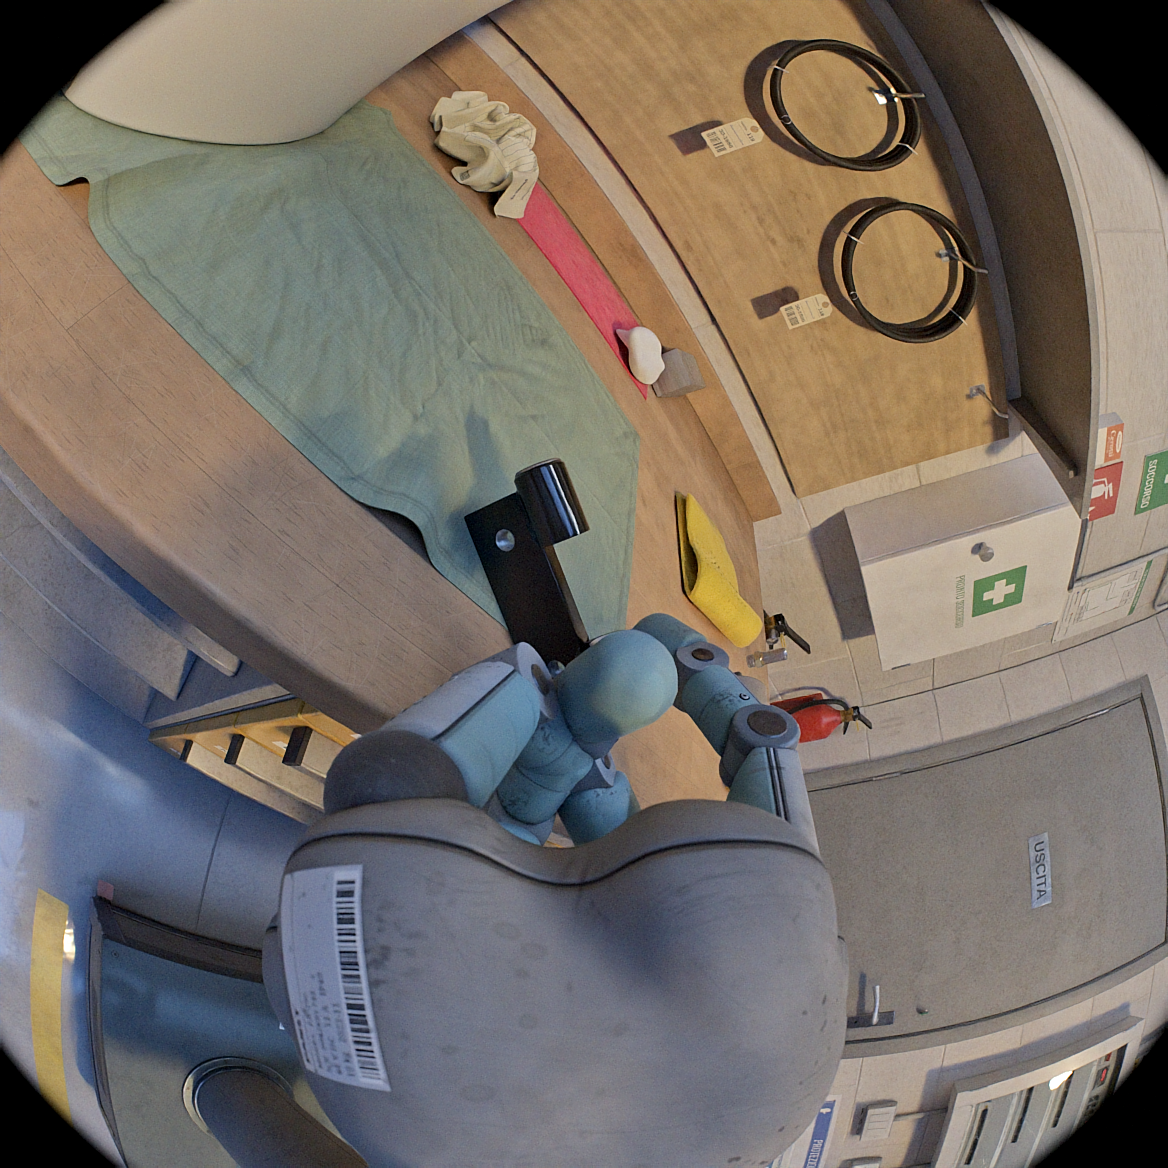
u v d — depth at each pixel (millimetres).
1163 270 245
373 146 242
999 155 270
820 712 1422
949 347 597
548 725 134
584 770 147
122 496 118
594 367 478
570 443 389
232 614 152
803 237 535
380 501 212
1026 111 152
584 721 133
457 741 84
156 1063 285
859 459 814
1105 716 930
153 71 58
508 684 115
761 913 51
